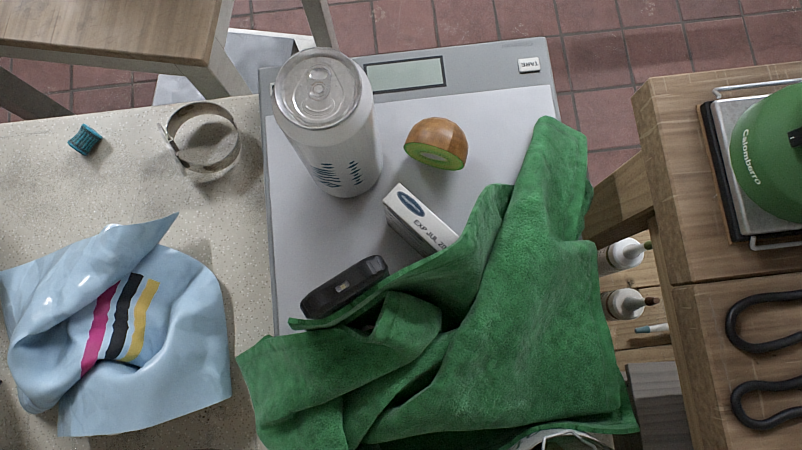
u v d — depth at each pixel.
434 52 0.536
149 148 0.567
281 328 0.481
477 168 0.509
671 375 0.857
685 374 0.542
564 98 1.403
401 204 0.405
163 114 0.574
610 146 1.376
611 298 0.896
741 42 1.428
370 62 0.534
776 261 0.416
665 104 0.443
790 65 0.448
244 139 0.568
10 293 0.524
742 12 1.447
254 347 0.482
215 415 0.513
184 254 0.539
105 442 0.509
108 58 0.610
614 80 1.411
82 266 0.474
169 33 0.589
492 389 0.436
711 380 0.404
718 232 0.421
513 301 0.432
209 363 0.487
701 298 0.411
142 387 0.446
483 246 0.423
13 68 1.438
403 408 0.422
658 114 0.442
